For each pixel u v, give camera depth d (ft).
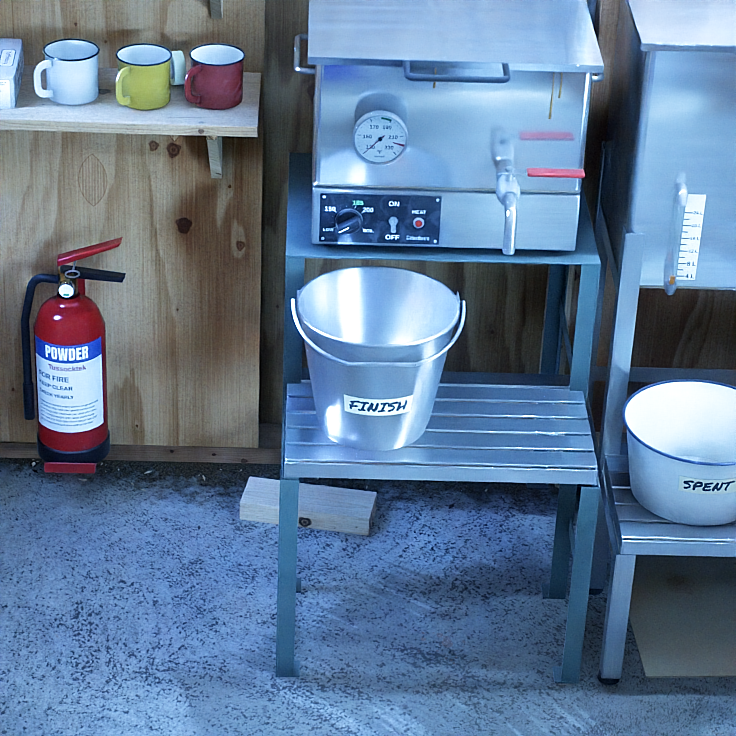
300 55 12.338
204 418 13.150
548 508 13.105
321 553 12.618
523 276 13.078
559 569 12.215
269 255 12.987
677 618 12.182
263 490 12.936
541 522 12.974
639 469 11.327
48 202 12.399
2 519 12.797
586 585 11.340
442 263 13.027
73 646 11.791
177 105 11.581
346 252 11.229
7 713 11.294
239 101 11.597
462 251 11.287
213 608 12.127
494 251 11.300
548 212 11.127
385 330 11.381
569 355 12.245
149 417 13.142
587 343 11.468
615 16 12.240
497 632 12.034
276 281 13.077
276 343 13.297
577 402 11.523
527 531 12.888
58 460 12.709
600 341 13.315
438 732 11.285
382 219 11.127
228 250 12.568
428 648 11.887
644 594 12.365
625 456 11.886
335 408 10.922
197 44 11.920
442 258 11.211
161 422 13.161
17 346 12.879
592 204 12.838
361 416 10.876
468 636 11.993
